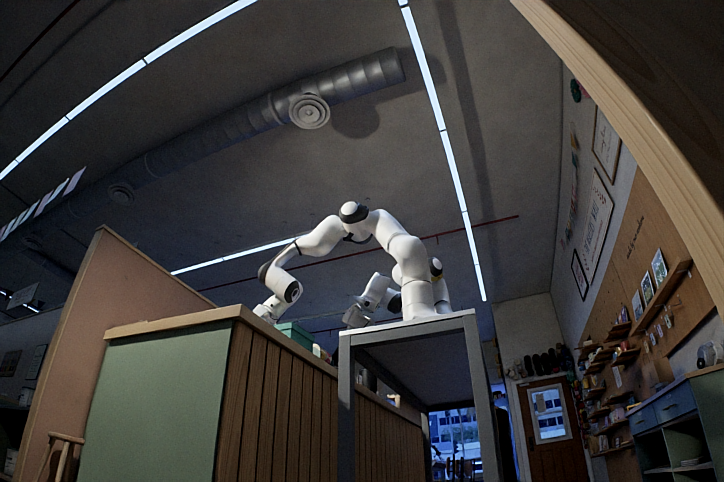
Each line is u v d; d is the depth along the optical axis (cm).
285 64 309.1
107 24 256.4
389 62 275.6
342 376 98.0
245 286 635.4
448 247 548.8
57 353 199.1
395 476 171.9
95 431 87.2
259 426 87.1
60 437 163.5
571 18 26.1
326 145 389.7
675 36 23.8
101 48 273.9
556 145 386.0
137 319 271.2
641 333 252.4
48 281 620.3
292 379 107.0
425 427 183.0
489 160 408.0
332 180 433.2
